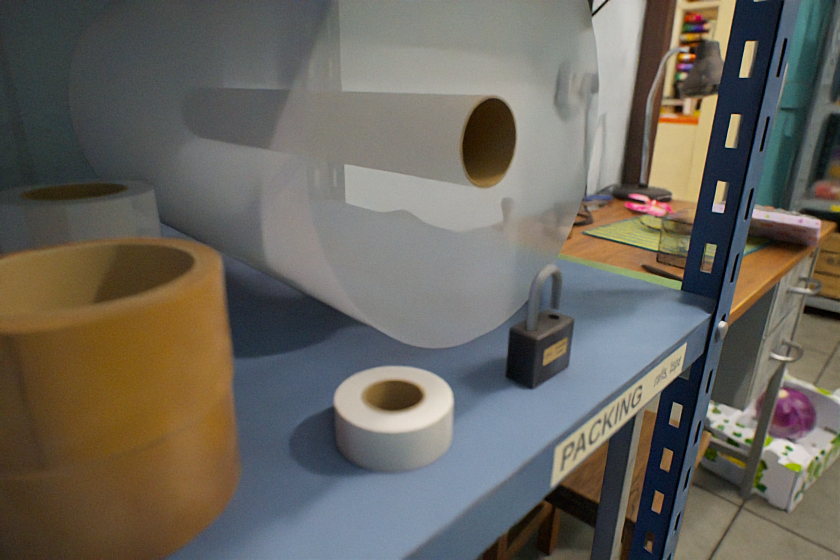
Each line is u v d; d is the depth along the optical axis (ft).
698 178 7.505
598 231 3.443
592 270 1.627
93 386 0.521
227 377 0.676
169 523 0.614
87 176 1.934
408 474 0.762
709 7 7.306
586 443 0.940
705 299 1.414
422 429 0.754
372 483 0.744
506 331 1.212
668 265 2.835
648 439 3.054
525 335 0.957
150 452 0.575
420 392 0.846
